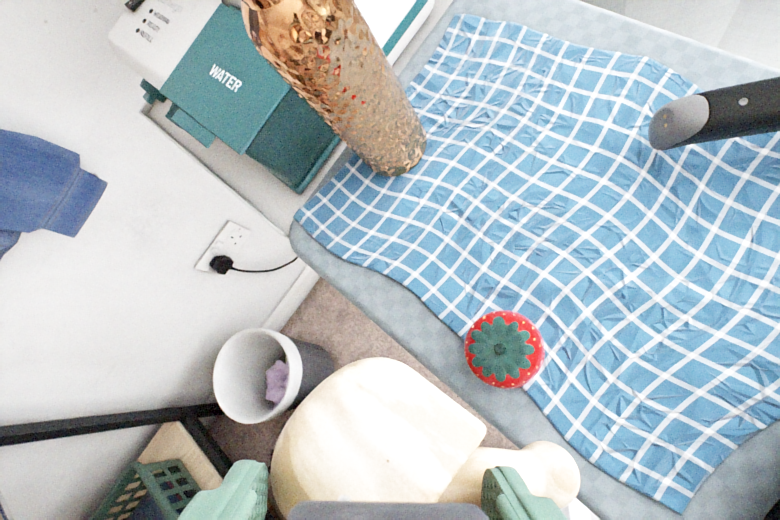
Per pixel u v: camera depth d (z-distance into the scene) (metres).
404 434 0.144
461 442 0.146
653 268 0.352
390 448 0.141
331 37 0.274
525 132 0.415
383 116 0.357
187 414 1.268
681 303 0.339
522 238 0.394
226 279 1.160
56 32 0.603
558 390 0.358
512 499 0.131
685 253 0.345
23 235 0.724
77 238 0.795
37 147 0.625
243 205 1.051
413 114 0.402
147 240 0.907
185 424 1.262
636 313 0.350
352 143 0.389
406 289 0.426
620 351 0.348
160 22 0.525
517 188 0.407
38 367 0.892
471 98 0.444
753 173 0.340
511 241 0.397
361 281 0.445
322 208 0.480
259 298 1.320
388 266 0.436
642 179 0.370
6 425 0.871
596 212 0.377
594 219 0.377
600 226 0.374
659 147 0.342
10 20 0.562
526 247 0.392
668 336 0.338
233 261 1.095
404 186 0.447
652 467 0.325
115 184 0.789
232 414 1.148
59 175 0.660
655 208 0.361
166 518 1.020
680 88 0.374
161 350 1.133
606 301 0.359
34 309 0.813
